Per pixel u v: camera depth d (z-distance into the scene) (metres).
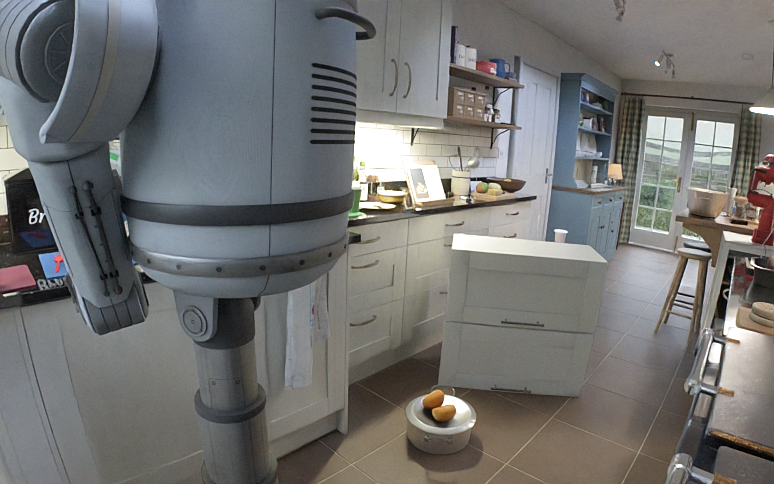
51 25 0.303
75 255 0.480
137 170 0.460
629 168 5.686
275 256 0.496
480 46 3.027
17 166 1.230
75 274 0.509
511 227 3.088
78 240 0.464
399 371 2.422
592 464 1.652
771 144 4.451
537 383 2.191
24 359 0.890
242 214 0.460
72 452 1.003
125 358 1.104
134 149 0.456
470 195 2.981
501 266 2.089
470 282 2.138
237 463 0.669
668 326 3.101
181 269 0.473
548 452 1.746
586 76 3.955
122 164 0.489
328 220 0.543
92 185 0.427
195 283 0.486
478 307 2.153
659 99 5.382
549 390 2.189
